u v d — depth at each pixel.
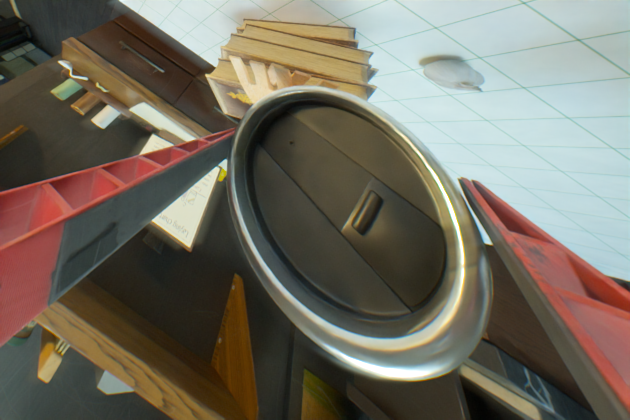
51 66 0.803
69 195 0.065
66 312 0.385
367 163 0.080
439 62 0.257
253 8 0.353
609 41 0.192
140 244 0.601
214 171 0.570
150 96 0.560
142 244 0.603
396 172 0.074
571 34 0.200
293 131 0.105
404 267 0.058
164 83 0.615
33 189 0.061
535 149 0.290
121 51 0.621
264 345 0.580
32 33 4.081
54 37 3.555
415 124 0.357
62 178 0.066
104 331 0.394
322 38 0.284
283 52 0.264
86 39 0.597
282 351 0.588
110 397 0.438
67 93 0.673
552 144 0.275
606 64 0.202
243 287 0.613
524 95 0.252
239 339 0.528
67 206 0.053
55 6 2.614
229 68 0.271
